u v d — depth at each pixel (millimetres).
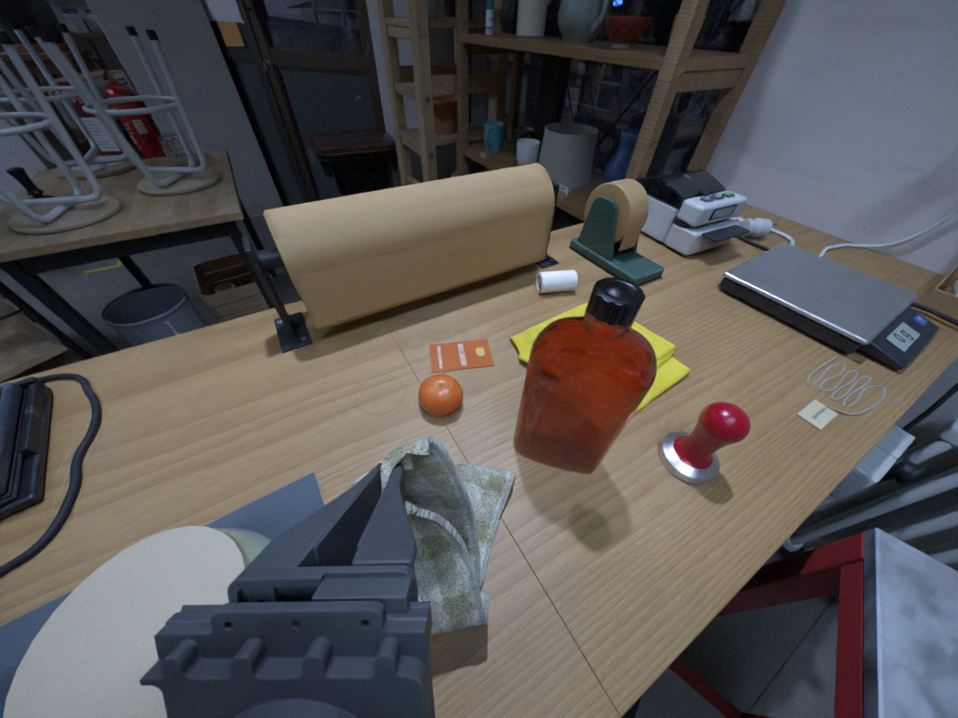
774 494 334
